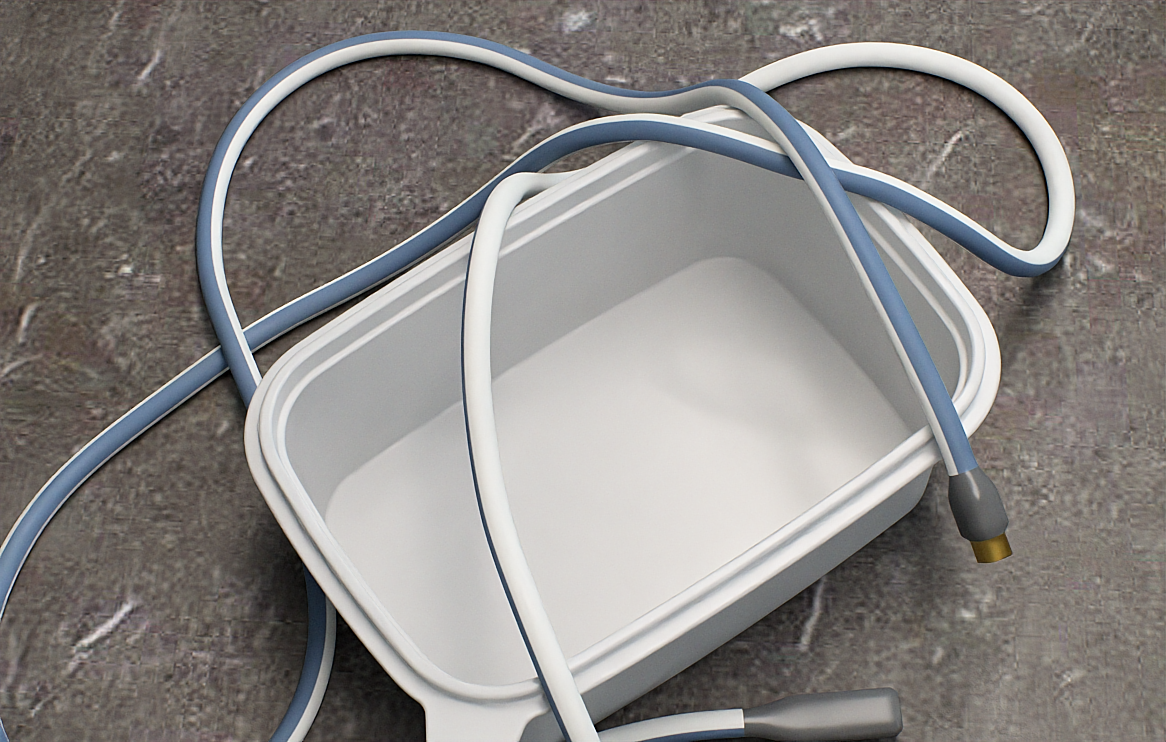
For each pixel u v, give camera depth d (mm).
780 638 632
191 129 723
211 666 634
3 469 667
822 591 638
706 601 570
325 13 744
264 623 640
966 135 711
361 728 624
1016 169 704
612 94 702
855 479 579
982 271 687
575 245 643
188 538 653
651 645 564
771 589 617
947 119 714
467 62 732
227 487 661
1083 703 620
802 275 672
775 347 676
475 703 559
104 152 720
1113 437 658
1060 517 647
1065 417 662
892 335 586
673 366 674
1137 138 708
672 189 650
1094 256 688
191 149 719
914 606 635
